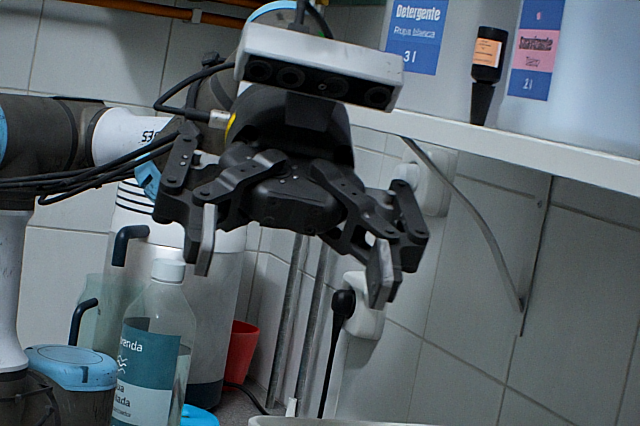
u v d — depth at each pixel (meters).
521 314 1.319
